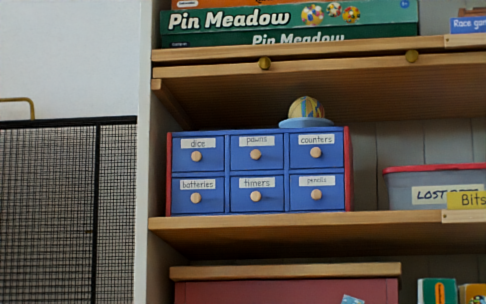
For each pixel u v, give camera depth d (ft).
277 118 6.945
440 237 6.203
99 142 7.182
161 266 6.269
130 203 7.261
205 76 6.142
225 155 6.093
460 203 5.737
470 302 5.715
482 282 6.724
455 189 5.963
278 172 6.034
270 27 6.206
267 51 6.102
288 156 6.045
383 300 6.057
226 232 6.055
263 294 6.149
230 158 6.106
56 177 7.137
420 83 6.261
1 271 7.288
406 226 5.883
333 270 6.055
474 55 5.933
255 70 6.095
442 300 5.738
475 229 5.966
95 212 7.075
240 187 6.038
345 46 6.043
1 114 7.533
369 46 6.023
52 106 7.491
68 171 7.138
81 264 6.984
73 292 6.994
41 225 7.317
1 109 7.541
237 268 6.126
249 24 6.227
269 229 5.968
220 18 6.259
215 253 6.739
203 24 6.265
